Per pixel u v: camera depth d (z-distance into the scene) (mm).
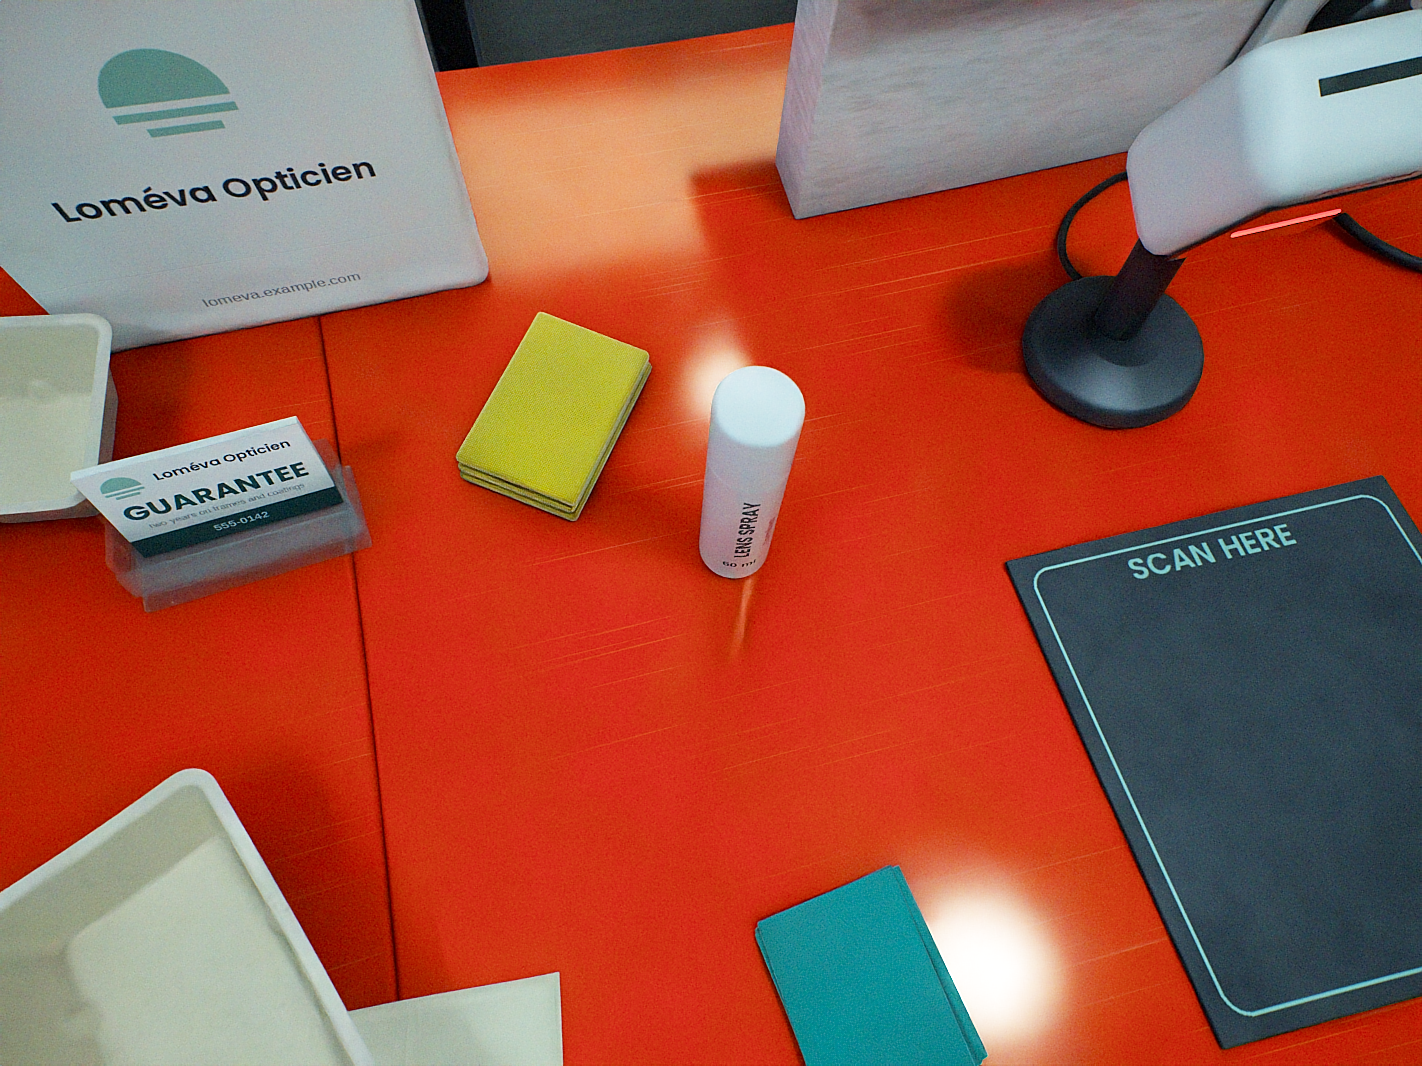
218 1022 369
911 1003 380
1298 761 432
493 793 408
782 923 389
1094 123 546
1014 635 451
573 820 406
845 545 465
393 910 389
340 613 437
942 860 408
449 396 487
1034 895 405
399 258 482
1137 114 550
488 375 493
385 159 429
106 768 406
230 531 440
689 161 560
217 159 406
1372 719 442
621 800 410
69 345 453
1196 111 370
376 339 498
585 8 1882
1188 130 375
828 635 445
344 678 425
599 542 458
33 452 460
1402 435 507
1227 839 416
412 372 491
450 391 488
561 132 562
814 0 451
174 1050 366
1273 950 400
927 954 388
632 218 540
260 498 432
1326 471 496
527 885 395
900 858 407
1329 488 489
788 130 525
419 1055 368
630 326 511
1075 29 481
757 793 414
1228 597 462
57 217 410
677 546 460
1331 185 352
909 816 414
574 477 449
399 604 440
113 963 377
